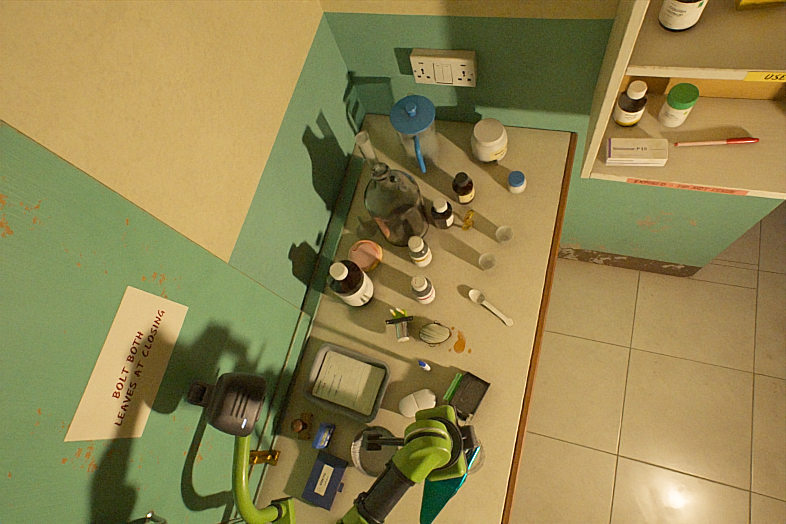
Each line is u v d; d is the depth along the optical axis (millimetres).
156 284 673
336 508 1030
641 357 1826
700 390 1747
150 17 628
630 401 1783
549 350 1905
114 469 661
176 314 722
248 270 952
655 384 1785
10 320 491
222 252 862
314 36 1030
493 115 1237
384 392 1073
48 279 521
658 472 1689
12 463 523
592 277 1966
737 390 1724
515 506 1746
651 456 1710
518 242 1146
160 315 690
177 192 729
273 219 1007
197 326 775
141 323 659
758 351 1752
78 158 568
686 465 1680
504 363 1058
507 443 1002
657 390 1776
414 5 968
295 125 1022
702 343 1798
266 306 972
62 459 580
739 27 683
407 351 1113
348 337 1155
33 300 510
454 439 643
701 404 1732
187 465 815
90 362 591
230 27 776
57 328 541
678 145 959
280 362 1074
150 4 625
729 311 1816
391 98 1280
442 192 1234
